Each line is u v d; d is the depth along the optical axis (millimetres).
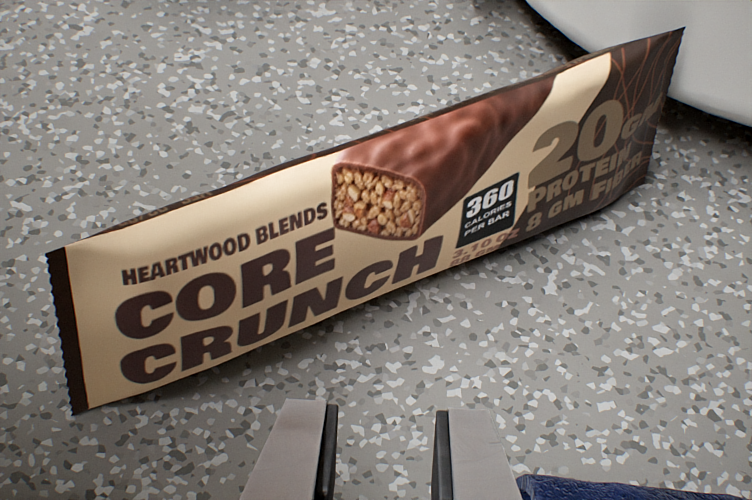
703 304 400
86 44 462
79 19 471
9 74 449
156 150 429
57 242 400
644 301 399
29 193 413
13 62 453
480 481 205
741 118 411
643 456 362
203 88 450
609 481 356
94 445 353
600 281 404
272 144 434
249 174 424
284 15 479
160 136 433
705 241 418
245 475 350
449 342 384
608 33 416
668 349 388
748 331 394
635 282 404
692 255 413
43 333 377
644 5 401
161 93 447
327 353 379
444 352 382
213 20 475
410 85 458
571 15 425
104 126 435
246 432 359
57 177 418
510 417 368
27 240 400
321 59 464
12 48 458
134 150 428
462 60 468
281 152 432
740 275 409
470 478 206
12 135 429
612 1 408
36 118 435
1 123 433
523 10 490
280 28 474
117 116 438
